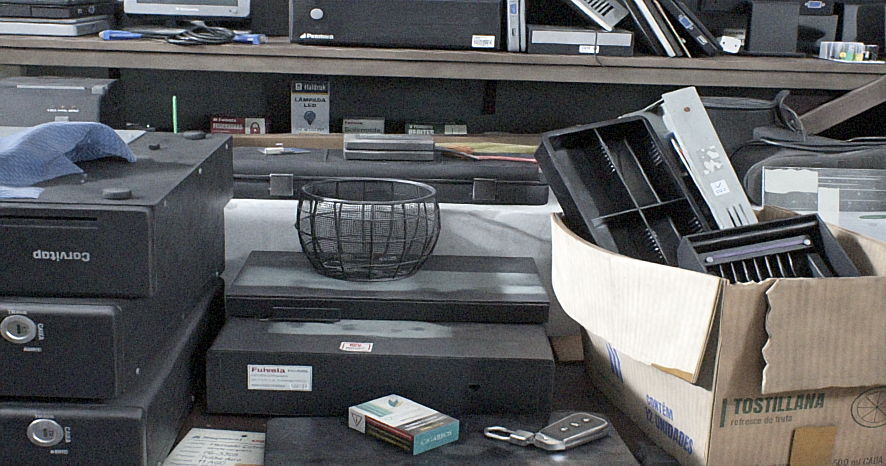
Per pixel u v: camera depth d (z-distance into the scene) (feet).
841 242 3.817
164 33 5.860
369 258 4.089
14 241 3.019
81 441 3.069
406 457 3.338
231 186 4.350
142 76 6.427
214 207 3.989
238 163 4.600
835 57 5.746
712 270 3.786
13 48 5.431
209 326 4.078
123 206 3.031
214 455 3.464
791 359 3.213
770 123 5.180
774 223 3.735
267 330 3.868
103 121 4.936
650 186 4.121
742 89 6.482
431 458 3.337
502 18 5.853
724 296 3.169
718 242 3.684
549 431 3.459
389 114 6.504
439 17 5.475
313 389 3.708
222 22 6.342
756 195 4.713
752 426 3.324
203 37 5.394
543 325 4.033
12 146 3.288
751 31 5.759
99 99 4.887
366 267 4.343
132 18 6.331
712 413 3.282
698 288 3.212
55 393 3.065
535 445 3.444
